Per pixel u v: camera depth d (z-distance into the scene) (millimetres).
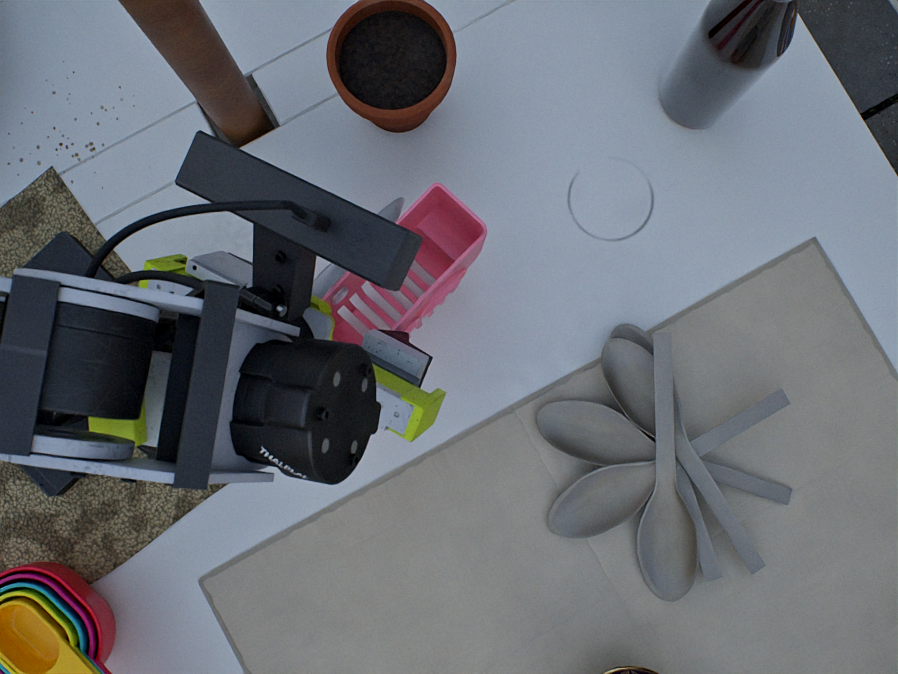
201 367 322
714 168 666
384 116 586
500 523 642
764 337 654
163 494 643
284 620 636
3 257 658
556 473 645
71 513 642
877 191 665
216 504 644
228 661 634
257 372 358
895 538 642
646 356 632
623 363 638
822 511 643
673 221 663
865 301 658
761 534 642
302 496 645
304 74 672
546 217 663
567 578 639
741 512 643
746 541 624
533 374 653
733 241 662
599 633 635
